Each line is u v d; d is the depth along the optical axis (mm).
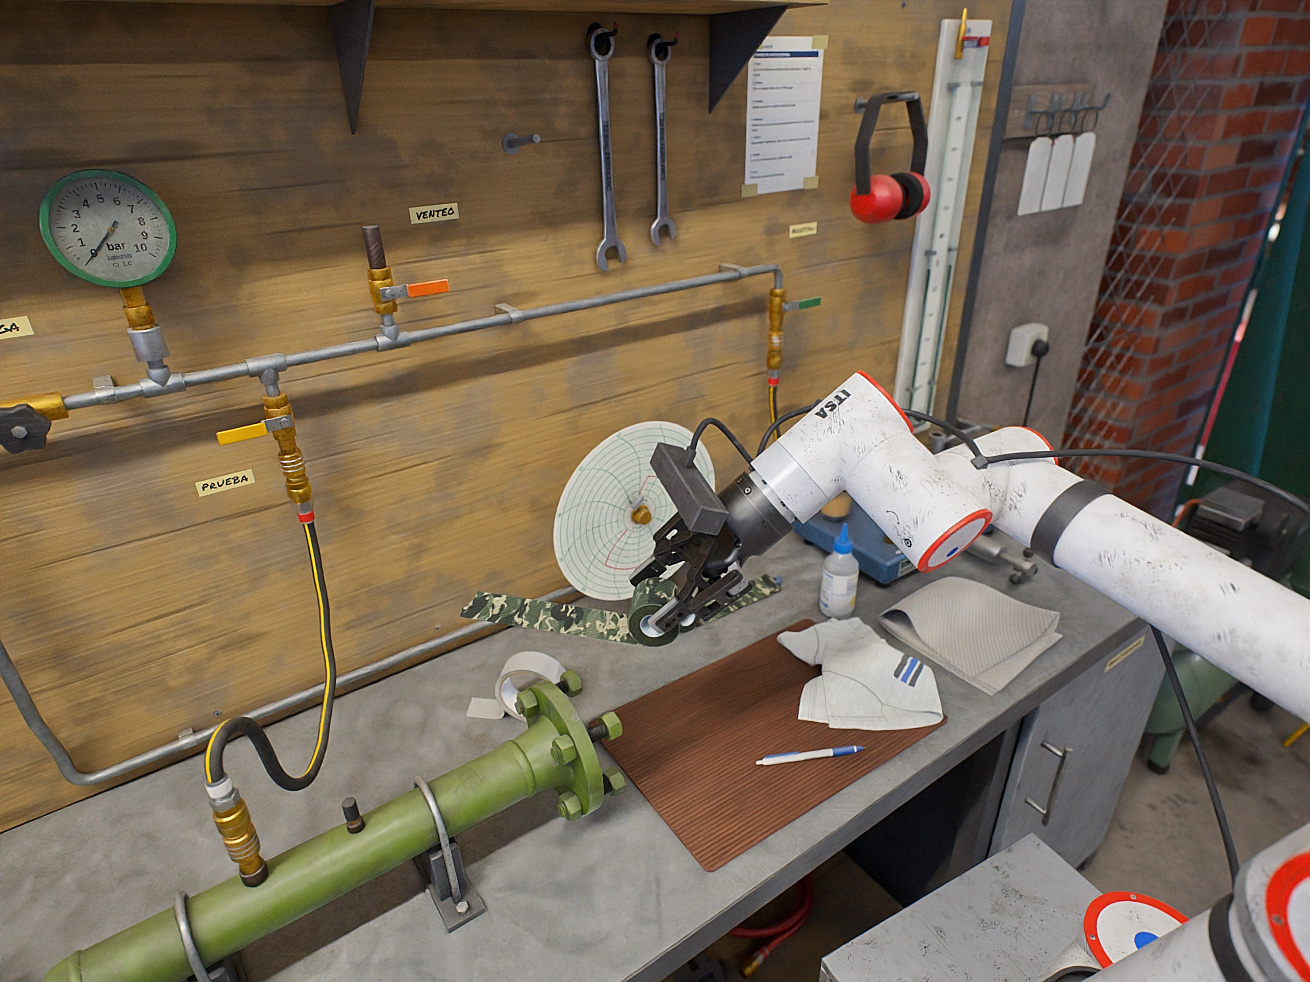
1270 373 2554
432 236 946
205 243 816
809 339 1392
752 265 1252
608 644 1198
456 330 956
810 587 1317
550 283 1060
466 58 894
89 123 728
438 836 777
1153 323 2260
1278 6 1962
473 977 756
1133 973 579
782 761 970
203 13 745
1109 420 2444
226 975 695
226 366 831
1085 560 654
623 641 792
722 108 1112
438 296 978
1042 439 744
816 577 1343
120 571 887
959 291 1592
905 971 943
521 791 821
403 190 908
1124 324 2326
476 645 1204
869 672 1082
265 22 775
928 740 1009
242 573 967
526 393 1103
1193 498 2868
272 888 702
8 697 869
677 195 1123
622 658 1168
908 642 1179
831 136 1246
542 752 833
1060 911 1005
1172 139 2091
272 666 1037
